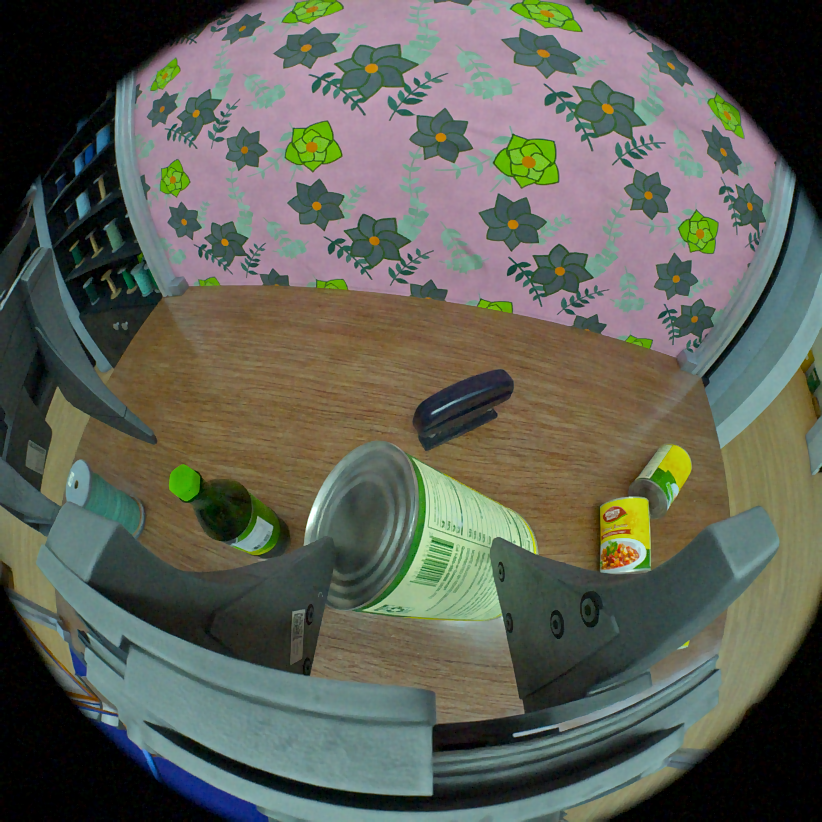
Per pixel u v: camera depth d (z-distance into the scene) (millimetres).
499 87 280
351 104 332
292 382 545
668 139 243
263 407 518
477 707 304
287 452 480
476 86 287
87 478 276
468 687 321
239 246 590
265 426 501
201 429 491
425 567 116
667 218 376
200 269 647
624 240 448
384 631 360
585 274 533
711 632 308
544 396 550
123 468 440
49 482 1151
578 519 441
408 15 159
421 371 565
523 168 395
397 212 505
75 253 799
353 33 197
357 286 661
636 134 270
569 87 244
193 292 681
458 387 419
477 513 145
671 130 222
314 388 540
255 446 482
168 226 528
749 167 148
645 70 126
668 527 428
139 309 1052
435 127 361
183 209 494
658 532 425
